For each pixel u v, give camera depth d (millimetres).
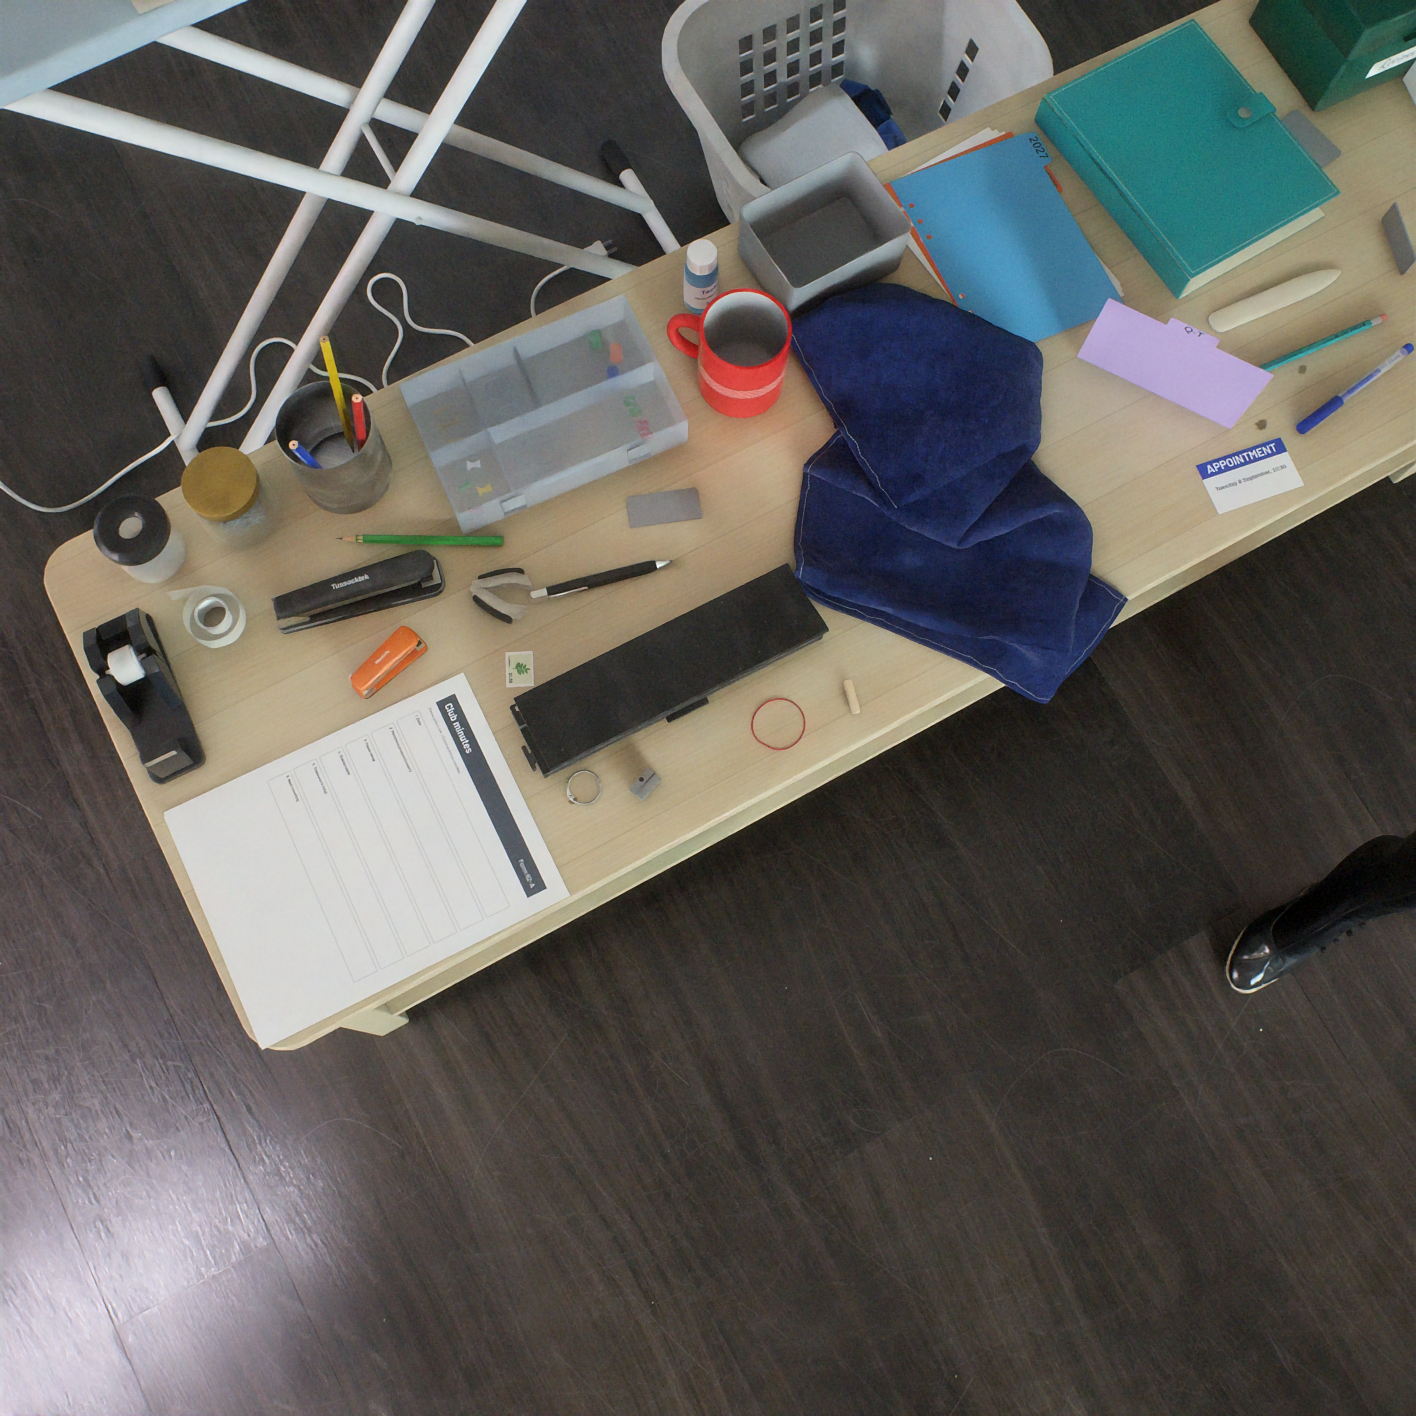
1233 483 1330
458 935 1205
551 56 1973
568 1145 1593
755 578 1238
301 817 1229
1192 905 1677
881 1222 1578
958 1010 1640
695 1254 1565
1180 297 1379
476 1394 1523
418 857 1222
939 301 1313
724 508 1314
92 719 1711
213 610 1279
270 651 1269
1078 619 1288
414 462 1320
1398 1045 1638
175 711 1241
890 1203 1583
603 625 1282
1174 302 1380
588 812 1237
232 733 1249
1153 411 1348
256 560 1292
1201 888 1683
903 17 1851
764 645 1214
